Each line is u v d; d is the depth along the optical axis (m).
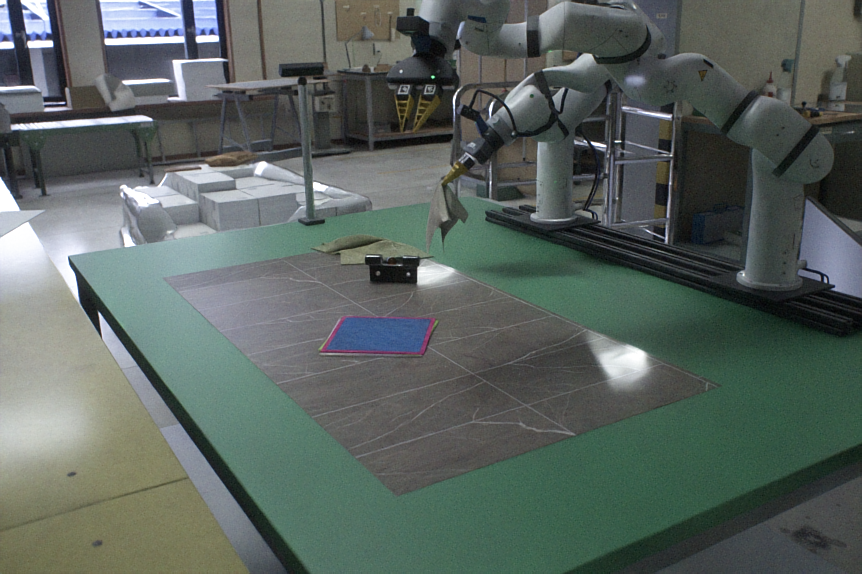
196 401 1.334
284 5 8.637
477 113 1.881
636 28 1.512
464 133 7.113
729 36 4.164
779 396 1.308
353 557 0.941
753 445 1.163
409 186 6.984
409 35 1.418
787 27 4.361
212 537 0.966
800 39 4.432
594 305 1.731
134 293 1.869
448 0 1.468
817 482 1.149
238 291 1.865
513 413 1.269
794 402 1.287
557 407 1.285
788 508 1.127
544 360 1.460
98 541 0.962
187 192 4.204
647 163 4.349
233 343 1.566
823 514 2.352
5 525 0.998
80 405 1.306
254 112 8.756
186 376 1.428
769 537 1.867
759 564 1.777
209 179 4.141
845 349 1.482
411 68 1.452
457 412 1.276
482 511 1.022
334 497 1.059
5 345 1.556
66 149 7.811
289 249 2.198
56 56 7.791
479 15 1.466
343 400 1.324
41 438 1.205
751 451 1.148
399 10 9.300
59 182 7.484
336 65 9.086
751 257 1.710
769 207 1.654
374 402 1.315
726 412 1.260
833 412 1.253
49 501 1.046
